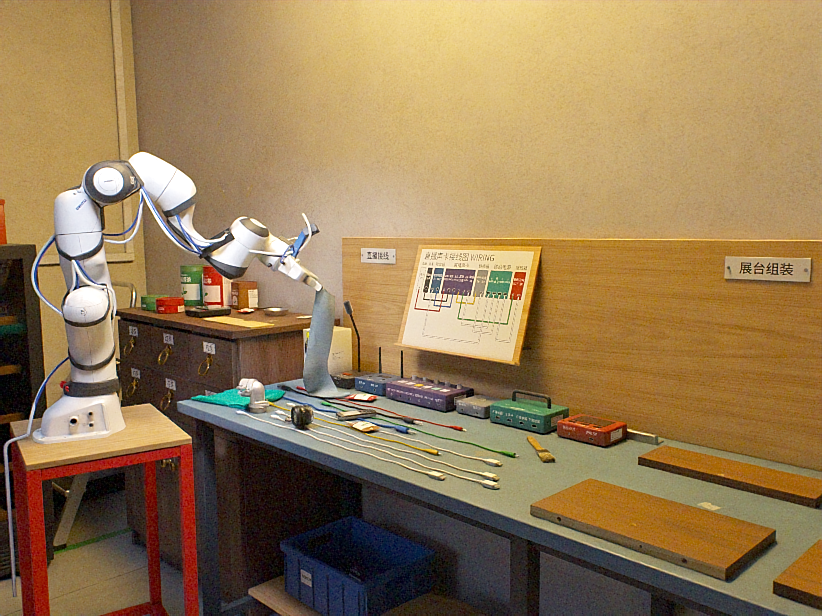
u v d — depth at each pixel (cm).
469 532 225.8
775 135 153.3
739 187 159.3
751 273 157.1
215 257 207.4
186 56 322.5
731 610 101.9
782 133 152.3
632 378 179.5
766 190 155.4
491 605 222.0
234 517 241.7
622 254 178.5
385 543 237.1
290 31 267.8
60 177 339.5
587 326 187.3
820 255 147.6
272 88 278.9
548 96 191.7
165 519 280.1
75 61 340.3
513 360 193.1
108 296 191.9
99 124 349.8
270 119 281.7
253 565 243.4
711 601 103.8
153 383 276.4
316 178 264.6
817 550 111.2
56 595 265.8
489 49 204.0
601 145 182.0
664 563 111.0
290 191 276.6
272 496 246.6
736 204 160.0
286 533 251.8
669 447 162.0
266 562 247.0
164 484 278.3
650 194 173.9
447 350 209.8
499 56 201.8
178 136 334.1
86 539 312.7
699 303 165.9
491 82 204.5
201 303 304.4
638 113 174.3
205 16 308.3
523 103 197.5
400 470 153.6
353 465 159.1
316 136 262.4
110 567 286.7
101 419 193.0
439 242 221.6
